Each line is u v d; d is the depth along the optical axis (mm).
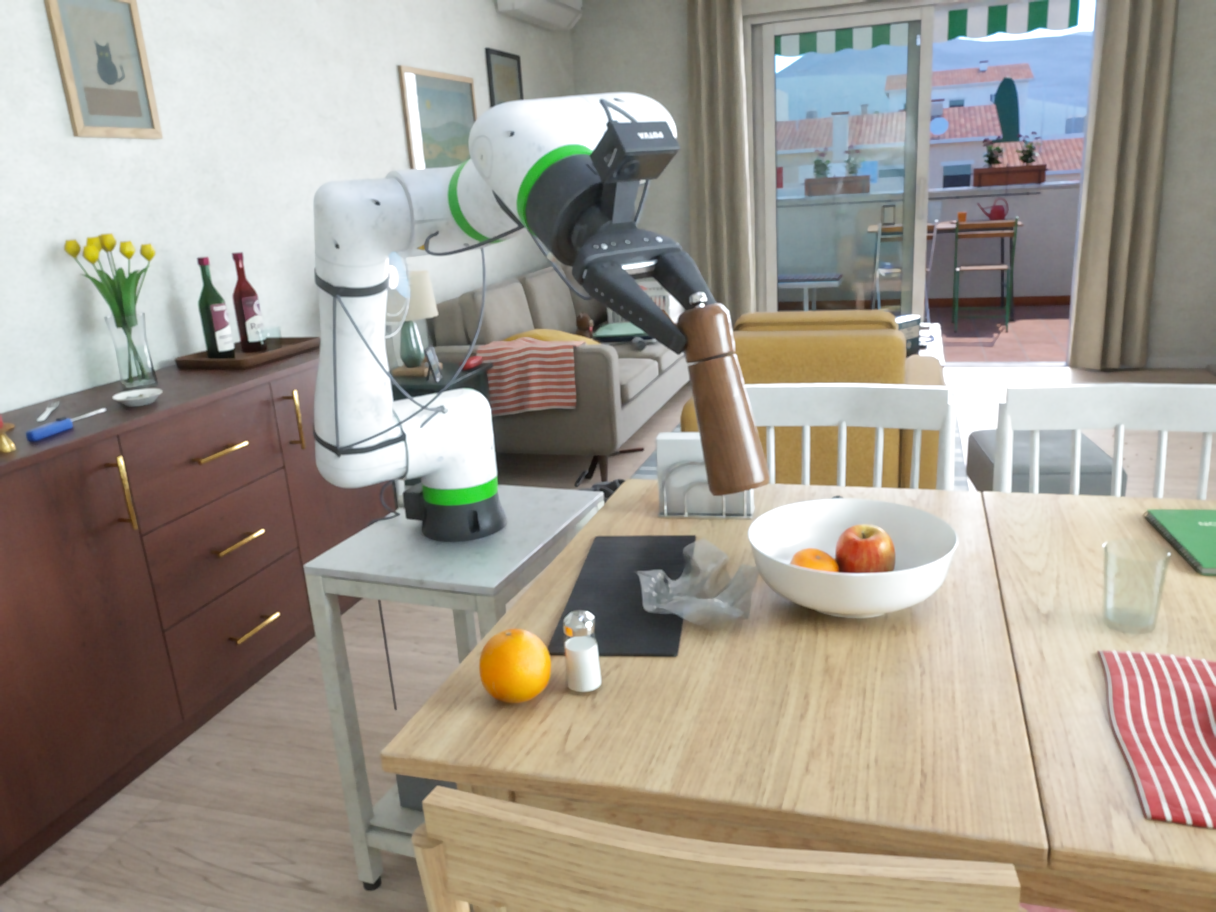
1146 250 5172
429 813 623
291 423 2613
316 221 1292
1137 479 3665
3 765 1803
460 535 1631
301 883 1796
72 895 1804
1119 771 805
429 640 2731
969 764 827
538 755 881
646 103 1024
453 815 614
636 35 5743
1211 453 3912
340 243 1289
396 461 1541
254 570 2482
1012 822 752
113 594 2042
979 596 1140
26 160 2301
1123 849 716
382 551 1612
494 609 1452
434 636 2753
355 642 2748
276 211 3207
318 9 3396
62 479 1910
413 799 1745
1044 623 1065
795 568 1053
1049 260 7788
